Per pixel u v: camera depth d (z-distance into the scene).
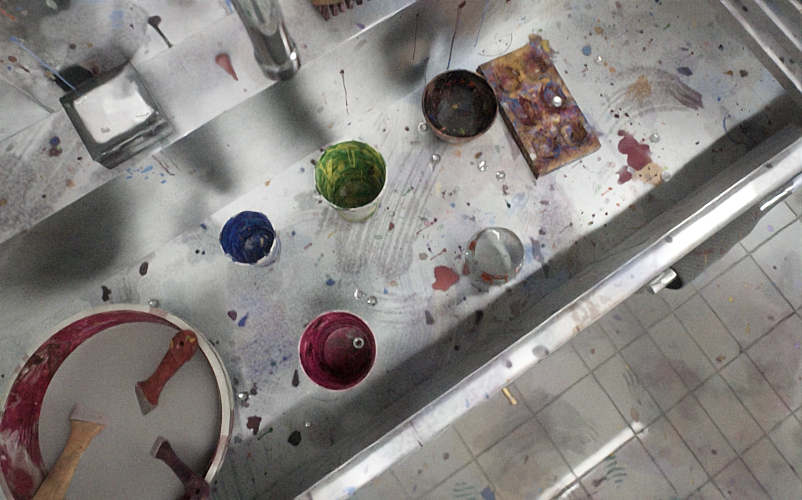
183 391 0.623
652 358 1.351
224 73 0.537
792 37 0.636
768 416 1.326
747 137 0.768
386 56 0.629
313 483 0.466
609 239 0.730
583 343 1.356
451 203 0.736
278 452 0.660
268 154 0.669
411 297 0.707
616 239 0.730
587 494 1.279
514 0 0.703
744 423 1.321
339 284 0.708
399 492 1.269
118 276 0.704
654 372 1.344
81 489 0.597
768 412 1.328
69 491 0.597
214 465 0.563
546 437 1.304
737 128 0.771
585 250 0.726
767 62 0.637
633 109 0.774
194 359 0.631
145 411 0.614
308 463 0.647
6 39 0.427
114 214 0.570
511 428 1.307
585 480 1.284
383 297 0.706
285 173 0.740
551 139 0.749
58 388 0.621
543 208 0.738
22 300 0.612
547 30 0.799
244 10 0.233
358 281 0.710
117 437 0.610
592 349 1.353
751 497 1.284
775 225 1.437
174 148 0.530
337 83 0.615
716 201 0.521
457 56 0.754
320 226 0.725
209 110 0.528
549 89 0.768
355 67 0.608
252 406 0.672
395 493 1.268
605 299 0.495
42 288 0.616
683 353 1.356
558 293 0.638
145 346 0.633
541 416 1.315
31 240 0.519
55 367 0.620
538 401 1.322
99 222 0.565
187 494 0.582
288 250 0.717
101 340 0.634
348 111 0.699
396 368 0.686
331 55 0.555
